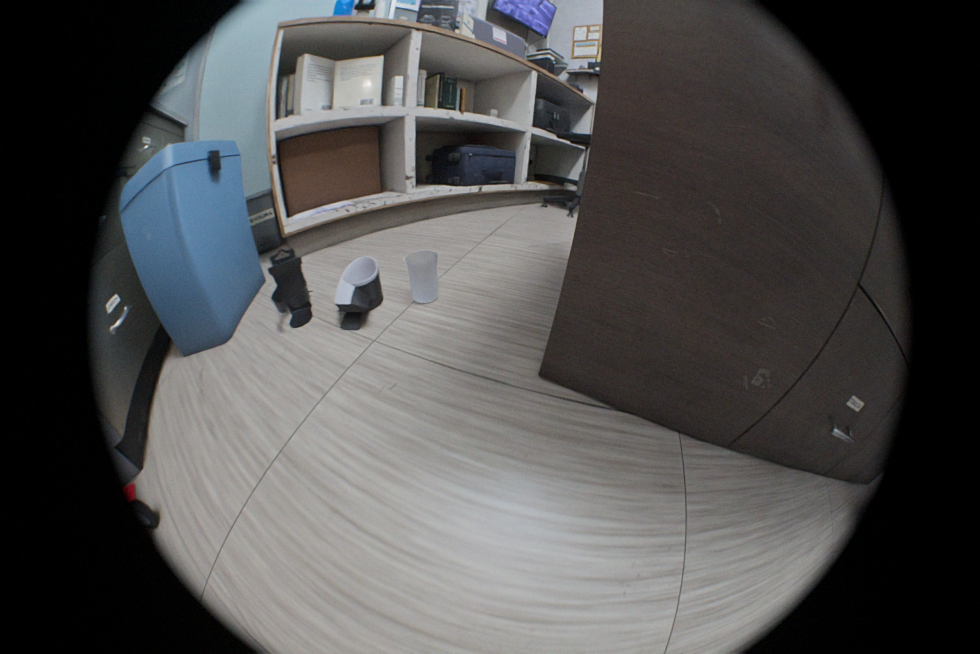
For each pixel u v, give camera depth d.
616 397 0.345
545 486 0.261
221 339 0.348
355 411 0.318
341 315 0.499
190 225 0.198
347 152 0.808
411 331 0.478
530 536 0.207
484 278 0.677
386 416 0.322
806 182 0.073
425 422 0.323
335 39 0.352
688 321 0.231
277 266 0.406
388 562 0.161
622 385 0.328
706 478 0.240
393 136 0.863
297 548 0.133
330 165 0.784
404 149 0.846
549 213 1.483
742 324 0.191
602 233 0.237
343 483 0.227
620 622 0.097
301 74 0.355
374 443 0.284
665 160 0.162
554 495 0.250
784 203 0.104
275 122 0.392
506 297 0.605
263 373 0.331
